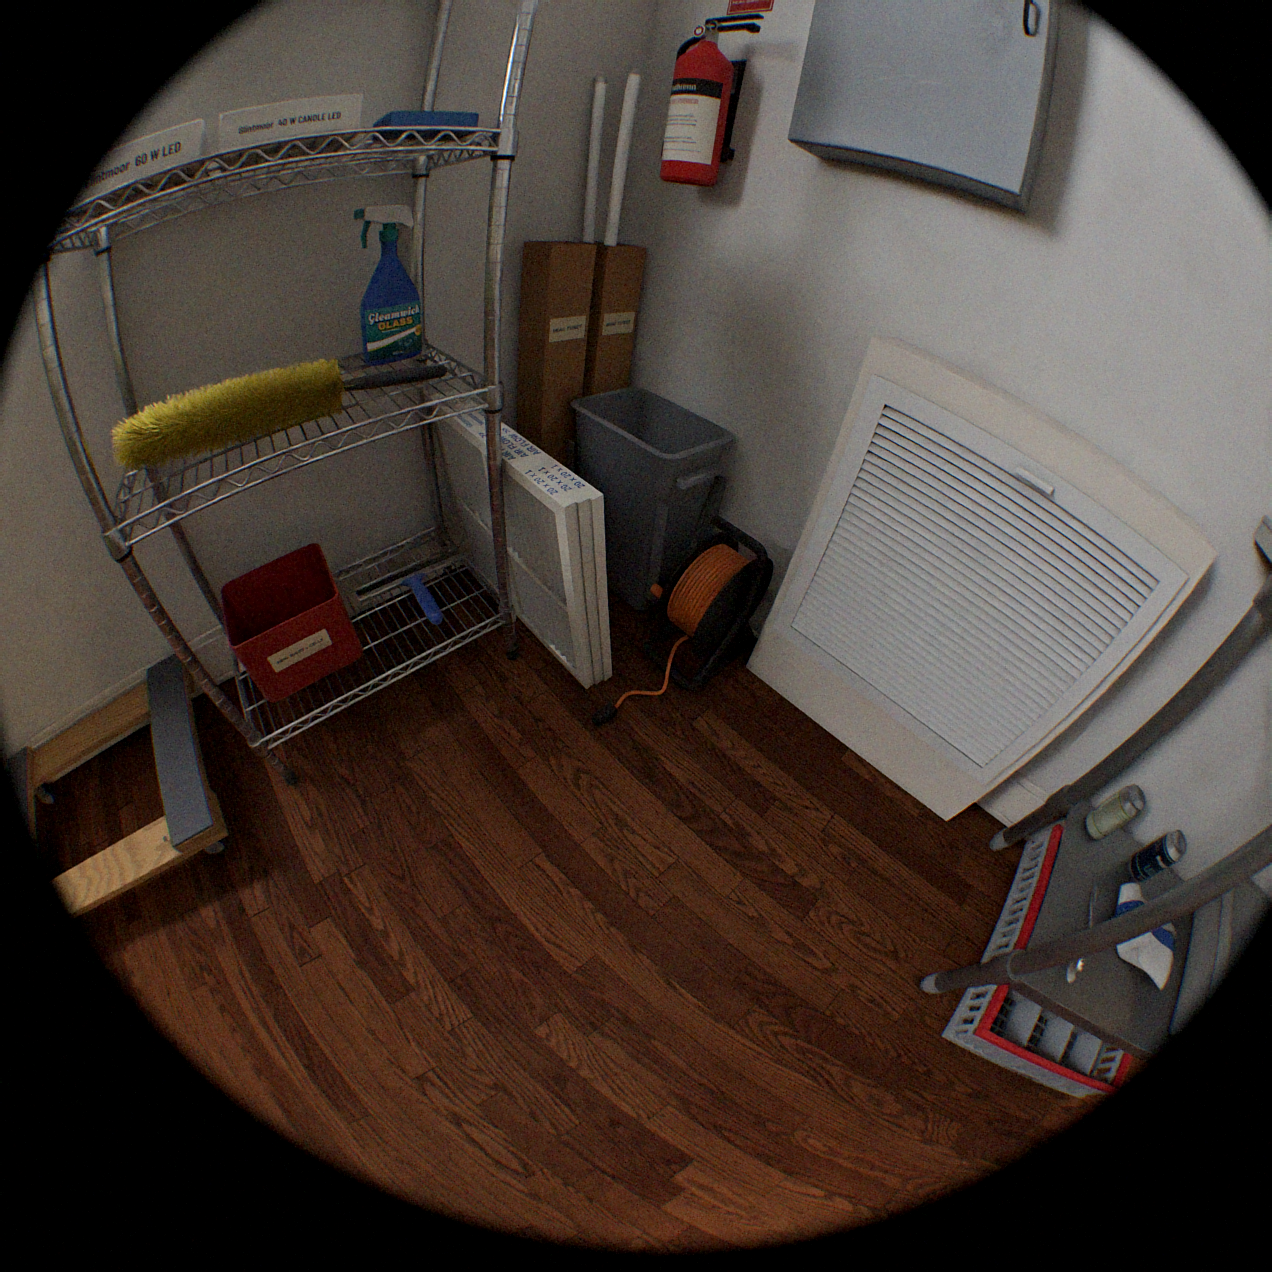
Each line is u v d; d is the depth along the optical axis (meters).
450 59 0.457
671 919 0.656
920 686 0.778
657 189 0.851
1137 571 0.443
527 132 0.666
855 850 0.782
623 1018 0.510
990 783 0.730
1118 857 0.509
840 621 0.857
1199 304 0.300
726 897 0.697
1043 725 0.613
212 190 0.327
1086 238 0.392
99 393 0.347
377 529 0.974
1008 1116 0.275
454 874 0.647
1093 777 0.569
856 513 0.752
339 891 0.558
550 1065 0.426
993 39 0.251
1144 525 0.423
